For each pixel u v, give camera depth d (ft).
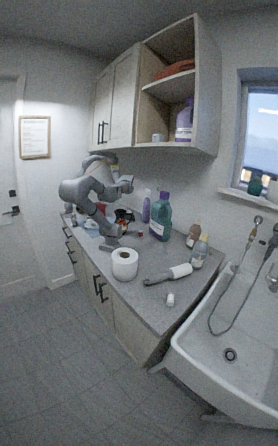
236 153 2.065
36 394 1.190
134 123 2.081
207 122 1.498
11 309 3.028
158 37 1.190
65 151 3.238
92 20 1.186
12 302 3.272
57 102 2.536
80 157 3.584
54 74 2.108
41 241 3.592
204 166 2.291
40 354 2.141
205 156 2.221
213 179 2.220
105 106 2.530
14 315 2.886
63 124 2.900
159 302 1.402
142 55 1.492
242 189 2.146
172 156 2.771
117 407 1.356
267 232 1.634
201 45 0.893
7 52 1.077
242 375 0.961
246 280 1.738
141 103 1.932
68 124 2.984
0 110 1.843
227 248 2.246
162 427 0.920
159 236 2.609
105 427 0.898
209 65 1.127
